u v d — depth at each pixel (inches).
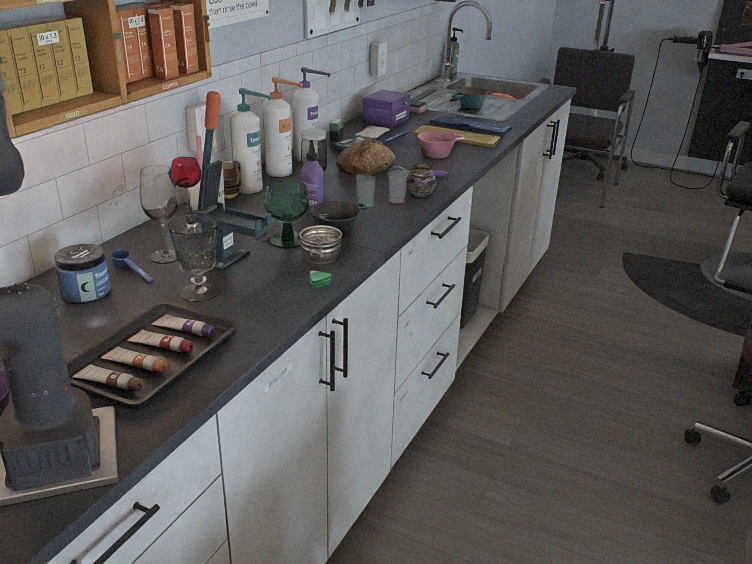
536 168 122.62
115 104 61.63
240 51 83.54
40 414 41.27
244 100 79.60
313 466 69.10
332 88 103.56
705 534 88.20
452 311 98.22
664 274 147.65
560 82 187.65
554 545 86.07
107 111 67.60
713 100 194.64
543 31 198.87
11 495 41.02
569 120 181.80
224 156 84.96
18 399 40.85
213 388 51.18
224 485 55.16
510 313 133.02
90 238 69.41
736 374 108.30
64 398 41.96
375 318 74.27
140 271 64.87
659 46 191.35
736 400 110.77
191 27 68.42
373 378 77.75
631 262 152.05
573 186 191.44
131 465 44.23
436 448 100.40
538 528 88.30
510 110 117.76
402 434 91.31
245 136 80.00
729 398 112.29
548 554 84.88
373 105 107.23
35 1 52.61
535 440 102.44
